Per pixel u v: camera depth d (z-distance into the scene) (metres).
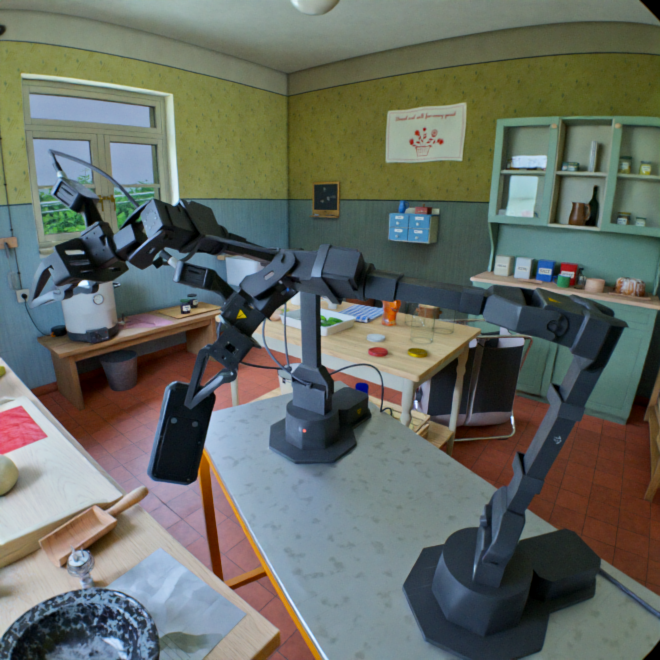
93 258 0.494
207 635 0.520
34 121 2.531
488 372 2.283
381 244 3.872
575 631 0.471
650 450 2.215
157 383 3.107
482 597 0.462
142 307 3.385
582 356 0.358
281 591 0.578
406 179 3.550
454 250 3.430
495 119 2.953
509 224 3.064
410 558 0.614
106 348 2.741
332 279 0.441
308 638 0.508
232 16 2.684
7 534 0.639
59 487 0.774
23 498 0.733
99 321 2.632
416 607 0.521
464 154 3.175
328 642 0.482
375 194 3.783
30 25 2.215
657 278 2.449
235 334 0.425
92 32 2.549
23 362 2.711
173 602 0.568
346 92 3.704
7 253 2.453
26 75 2.339
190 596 0.580
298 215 4.450
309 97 3.979
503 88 2.853
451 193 3.326
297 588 0.562
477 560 0.478
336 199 4.070
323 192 4.152
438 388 2.281
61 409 2.670
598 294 2.443
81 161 0.486
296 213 4.462
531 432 2.466
